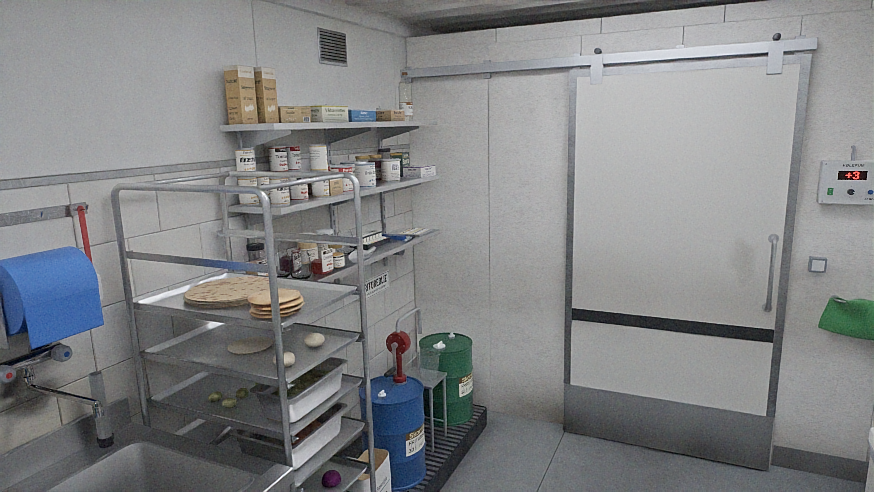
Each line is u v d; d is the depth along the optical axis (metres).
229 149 2.268
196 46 2.092
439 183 3.589
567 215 3.191
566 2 3.044
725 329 2.954
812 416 2.947
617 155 3.018
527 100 3.253
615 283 3.154
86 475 1.650
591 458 3.187
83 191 1.744
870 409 2.831
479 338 3.683
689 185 2.899
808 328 2.877
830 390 2.889
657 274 3.050
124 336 1.900
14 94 1.555
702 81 2.784
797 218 2.804
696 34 2.834
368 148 3.198
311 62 2.697
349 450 3.212
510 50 3.238
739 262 2.870
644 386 3.198
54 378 1.700
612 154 3.028
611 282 3.162
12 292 1.416
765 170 2.744
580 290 3.246
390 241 3.142
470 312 3.674
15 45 1.550
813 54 2.649
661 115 2.891
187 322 2.132
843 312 2.768
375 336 3.396
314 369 2.045
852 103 2.623
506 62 3.186
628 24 2.955
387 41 3.313
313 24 2.694
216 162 2.211
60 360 1.597
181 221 2.080
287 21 2.529
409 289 3.760
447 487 2.970
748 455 3.031
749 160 2.764
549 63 3.089
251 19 2.332
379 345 3.446
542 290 3.437
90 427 1.779
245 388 1.970
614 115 2.986
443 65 3.425
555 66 3.078
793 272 2.857
